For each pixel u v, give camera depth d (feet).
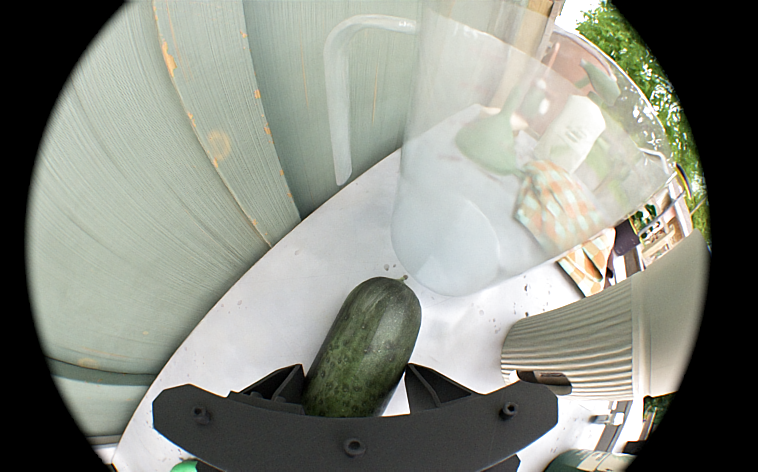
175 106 0.170
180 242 0.343
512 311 0.483
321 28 0.259
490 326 0.463
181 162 0.252
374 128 0.730
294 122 0.433
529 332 0.360
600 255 0.452
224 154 0.290
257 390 0.218
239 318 0.435
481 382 0.386
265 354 0.401
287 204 0.548
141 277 0.259
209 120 0.219
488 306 0.491
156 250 0.283
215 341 0.393
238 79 0.207
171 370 0.312
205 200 0.357
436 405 0.175
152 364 0.334
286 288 0.489
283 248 0.543
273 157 0.400
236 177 0.348
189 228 0.352
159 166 0.211
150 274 0.284
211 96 0.191
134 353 0.251
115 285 0.182
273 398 0.175
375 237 0.578
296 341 0.427
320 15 0.225
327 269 0.523
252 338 0.416
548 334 0.288
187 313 0.456
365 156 0.826
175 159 0.236
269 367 0.386
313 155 0.578
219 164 0.294
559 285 0.528
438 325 0.465
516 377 0.359
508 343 0.415
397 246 0.530
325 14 0.229
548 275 0.547
